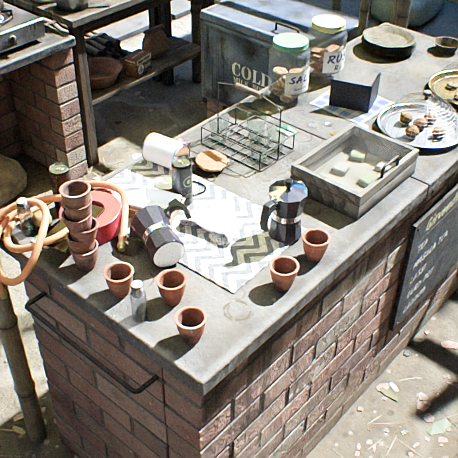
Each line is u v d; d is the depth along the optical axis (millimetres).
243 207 1844
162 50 3793
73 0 3057
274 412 1857
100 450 2052
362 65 2527
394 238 2002
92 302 1571
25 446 2264
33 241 1726
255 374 1653
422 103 2310
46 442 2277
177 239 1628
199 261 1676
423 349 2607
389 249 2009
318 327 1836
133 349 1581
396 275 2163
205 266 1662
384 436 2307
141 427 1761
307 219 1814
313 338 1842
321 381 2040
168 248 1621
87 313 1656
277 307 1564
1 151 3511
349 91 2232
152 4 3397
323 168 1980
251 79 3216
